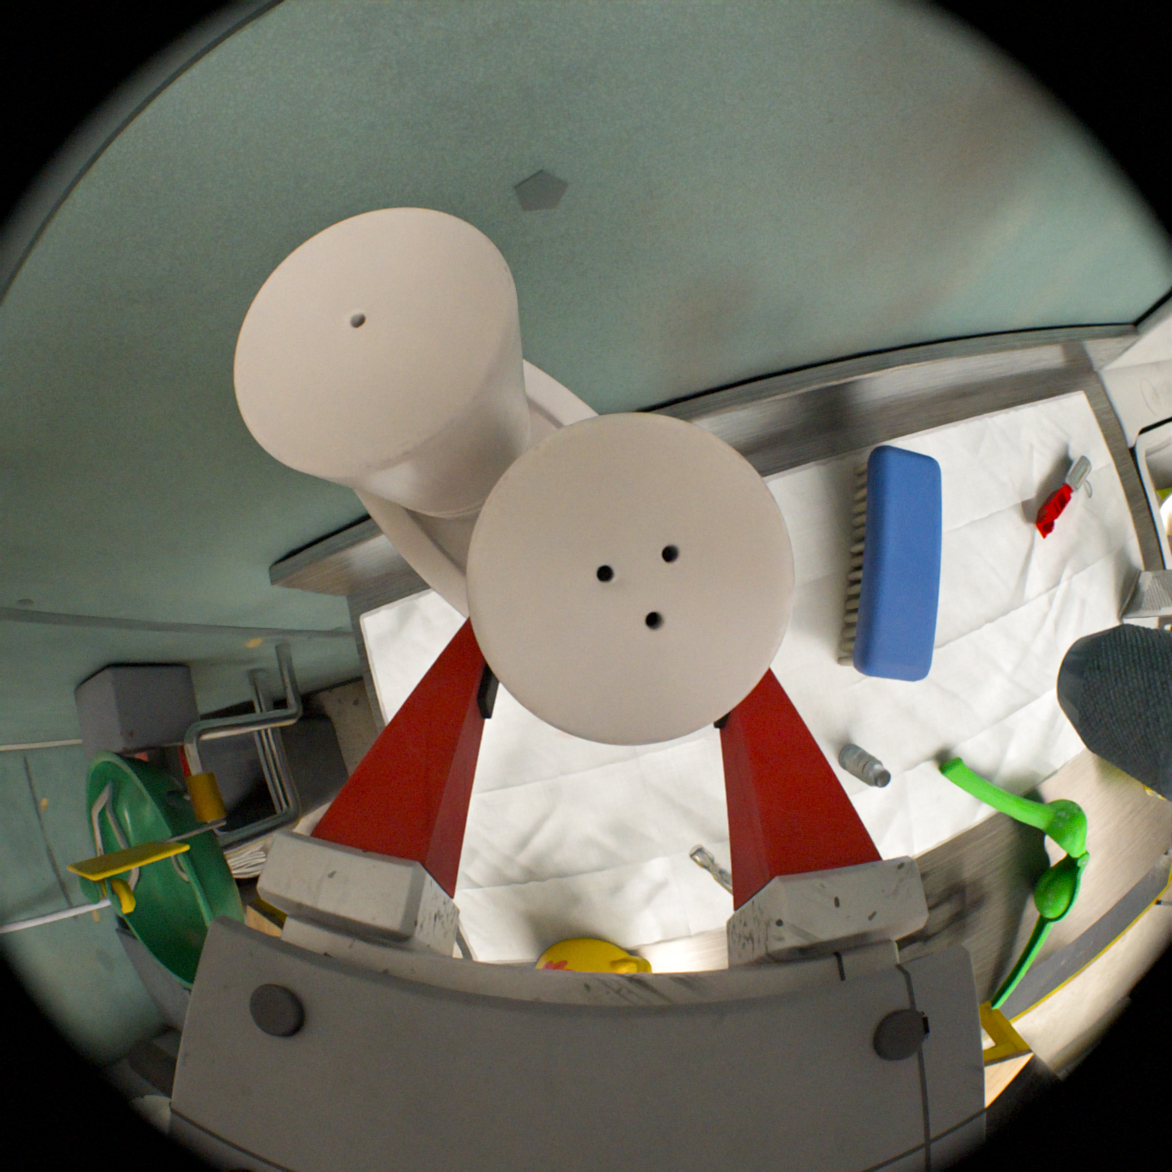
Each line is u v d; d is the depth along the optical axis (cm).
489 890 32.8
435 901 5.6
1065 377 27.5
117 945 68.8
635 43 5.7
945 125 7.0
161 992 64.5
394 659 35.9
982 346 21.6
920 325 21.1
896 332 21.7
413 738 7.4
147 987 66.1
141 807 40.5
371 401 5.6
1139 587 23.2
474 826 33.5
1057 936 21.8
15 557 12.6
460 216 10.4
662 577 6.0
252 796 117.6
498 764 33.6
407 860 5.5
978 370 24.2
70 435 9.8
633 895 31.0
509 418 8.0
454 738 7.5
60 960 44.3
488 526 5.9
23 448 8.4
